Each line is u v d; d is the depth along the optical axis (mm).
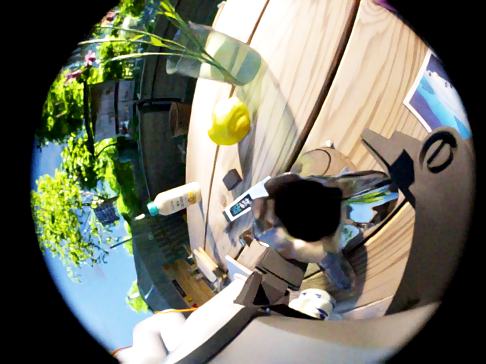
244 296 50
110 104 1896
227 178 237
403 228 86
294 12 79
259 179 210
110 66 1670
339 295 160
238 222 282
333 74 108
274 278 65
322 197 130
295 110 143
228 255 376
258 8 99
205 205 365
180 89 1579
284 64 127
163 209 279
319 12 63
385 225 106
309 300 168
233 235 314
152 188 2244
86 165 3504
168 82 1364
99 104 1603
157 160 2032
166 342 113
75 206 5160
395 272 91
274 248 76
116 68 1922
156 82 1231
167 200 283
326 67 100
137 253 2513
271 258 72
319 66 104
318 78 111
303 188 135
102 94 1523
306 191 135
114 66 1818
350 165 78
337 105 111
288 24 95
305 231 79
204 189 341
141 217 3746
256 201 77
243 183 236
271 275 66
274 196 75
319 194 132
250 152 207
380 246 109
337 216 55
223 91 205
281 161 177
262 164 198
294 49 111
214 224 365
